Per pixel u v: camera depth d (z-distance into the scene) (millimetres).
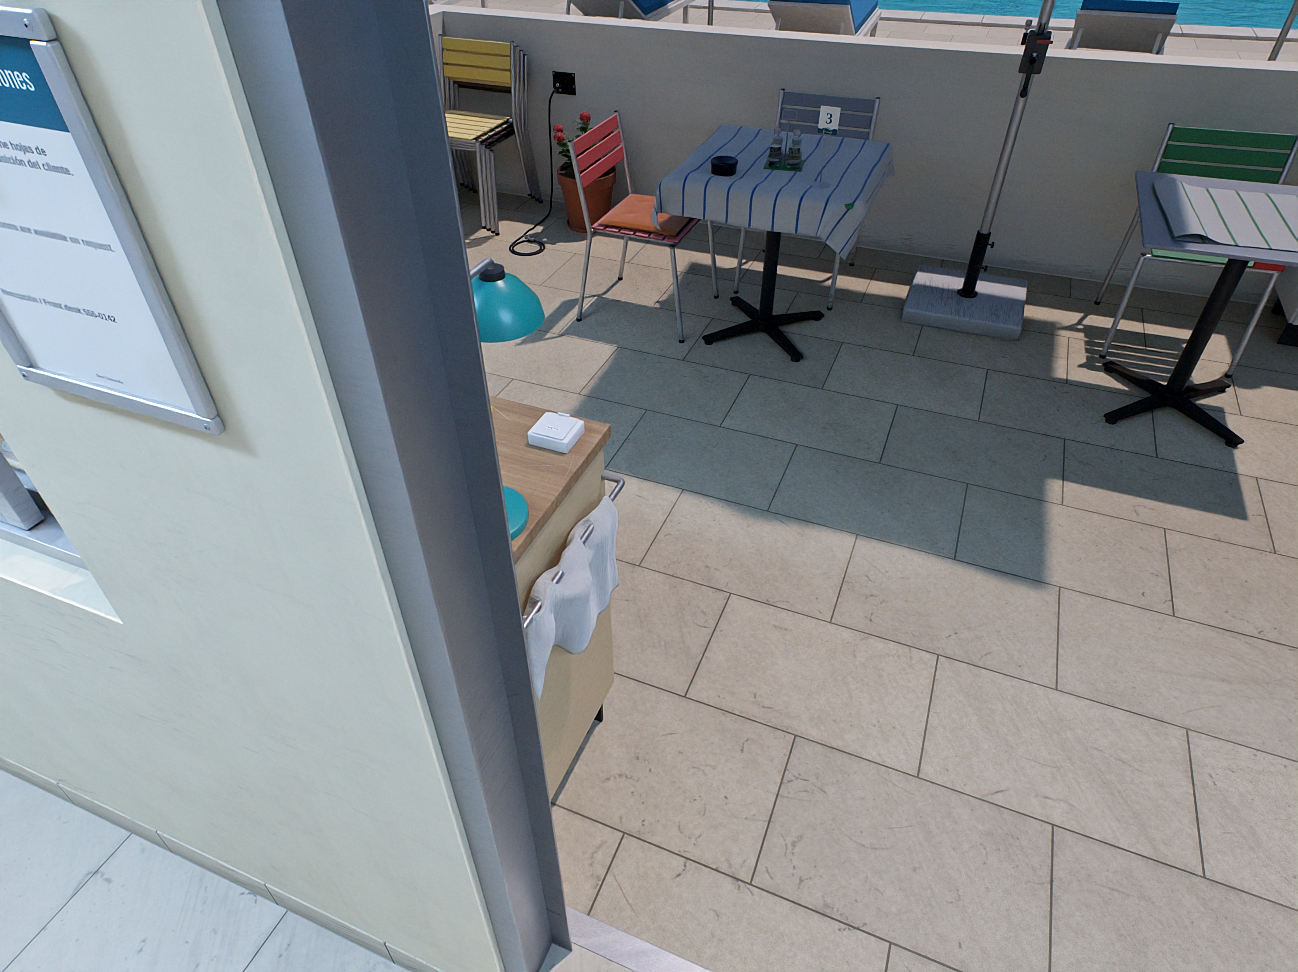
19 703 1596
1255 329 3602
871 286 3973
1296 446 2959
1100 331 3609
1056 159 3738
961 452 2954
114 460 860
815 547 2585
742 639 2303
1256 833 1867
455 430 850
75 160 597
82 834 1892
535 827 1382
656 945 1691
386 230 675
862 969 1655
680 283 4022
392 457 695
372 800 1171
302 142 531
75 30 532
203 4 487
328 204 554
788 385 3307
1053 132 3680
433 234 710
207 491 824
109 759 1591
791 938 1699
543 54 4375
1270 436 3006
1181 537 2604
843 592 2436
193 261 622
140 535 944
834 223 2856
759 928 1715
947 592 2433
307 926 1729
